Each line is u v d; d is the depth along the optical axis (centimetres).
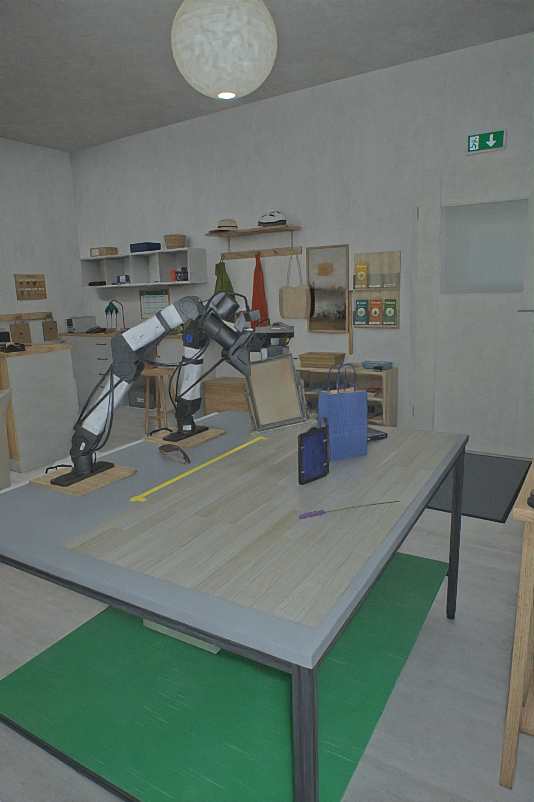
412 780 137.3
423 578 193.8
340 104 416.8
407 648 156.1
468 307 392.1
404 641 159.3
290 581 98.5
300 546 111.9
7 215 539.5
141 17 307.6
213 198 500.6
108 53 352.7
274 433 202.1
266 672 148.3
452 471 368.3
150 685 144.5
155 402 550.7
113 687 144.0
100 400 148.8
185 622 90.6
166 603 92.9
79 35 325.7
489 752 144.6
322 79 411.7
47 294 587.8
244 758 120.4
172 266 535.5
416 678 174.4
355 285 434.7
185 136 504.0
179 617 91.1
